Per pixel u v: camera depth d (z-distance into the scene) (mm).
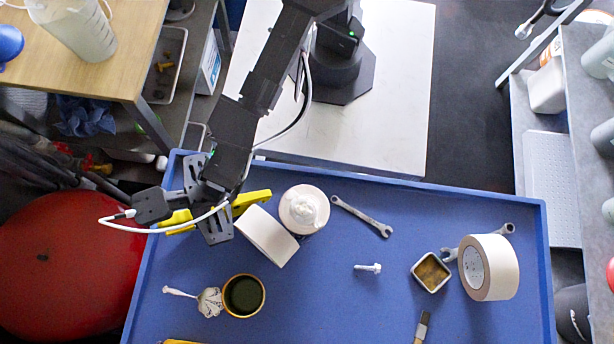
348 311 707
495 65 1961
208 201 563
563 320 1366
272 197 769
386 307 713
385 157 835
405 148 845
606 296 1148
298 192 599
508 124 1854
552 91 1590
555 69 1585
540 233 760
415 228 765
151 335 677
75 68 839
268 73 488
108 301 959
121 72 842
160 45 1309
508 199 772
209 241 574
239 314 641
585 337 1273
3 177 1066
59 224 972
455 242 760
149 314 687
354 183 788
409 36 943
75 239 961
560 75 1568
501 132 1838
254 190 772
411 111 875
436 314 714
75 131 1170
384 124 861
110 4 898
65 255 944
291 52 483
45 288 920
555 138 1630
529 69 1964
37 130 1117
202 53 1310
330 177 781
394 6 970
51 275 927
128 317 664
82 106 1184
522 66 1736
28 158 1076
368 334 696
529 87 1749
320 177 786
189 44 1319
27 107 1120
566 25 1472
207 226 596
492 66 1958
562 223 1510
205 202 570
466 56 1969
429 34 948
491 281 630
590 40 1455
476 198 788
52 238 955
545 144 1619
